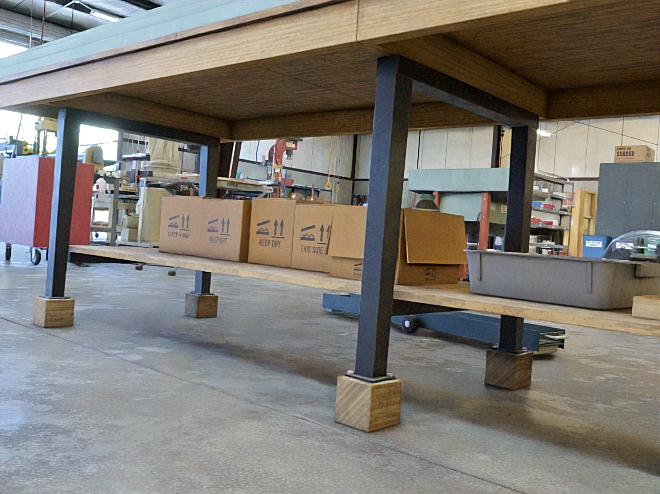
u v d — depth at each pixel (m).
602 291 1.270
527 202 1.873
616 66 1.655
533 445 1.331
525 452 1.282
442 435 1.356
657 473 1.213
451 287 1.644
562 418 1.563
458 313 2.864
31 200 5.040
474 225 6.016
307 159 21.805
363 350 1.390
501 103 1.712
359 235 1.660
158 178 5.263
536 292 1.363
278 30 1.455
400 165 1.398
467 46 1.577
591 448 1.339
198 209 2.311
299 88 2.167
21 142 5.431
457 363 2.184
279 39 1.452
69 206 2.369
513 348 1.872
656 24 1.337
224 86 2.218
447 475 1.124
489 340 2.526
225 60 1.575
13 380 1.553
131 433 1.227
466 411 1.565
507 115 1.741
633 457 1.299
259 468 1.094
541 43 1.514
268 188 5.810
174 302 3.317
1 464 1.032
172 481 1.013
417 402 1.618
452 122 2.166
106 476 1.014
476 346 2.580
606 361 2.442
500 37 1.491
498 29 1.437
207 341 2.264
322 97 2.284
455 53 1.549
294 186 20.286
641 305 1.190
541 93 1.916
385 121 1.379
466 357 2.313
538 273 1.356
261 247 2.080
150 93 2.430
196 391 1.572
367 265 1.393
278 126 2.720
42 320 2.310
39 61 2.232
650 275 1.377
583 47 1.521
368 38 1.283
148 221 8.282
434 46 1.481
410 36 1.247
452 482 1.093
